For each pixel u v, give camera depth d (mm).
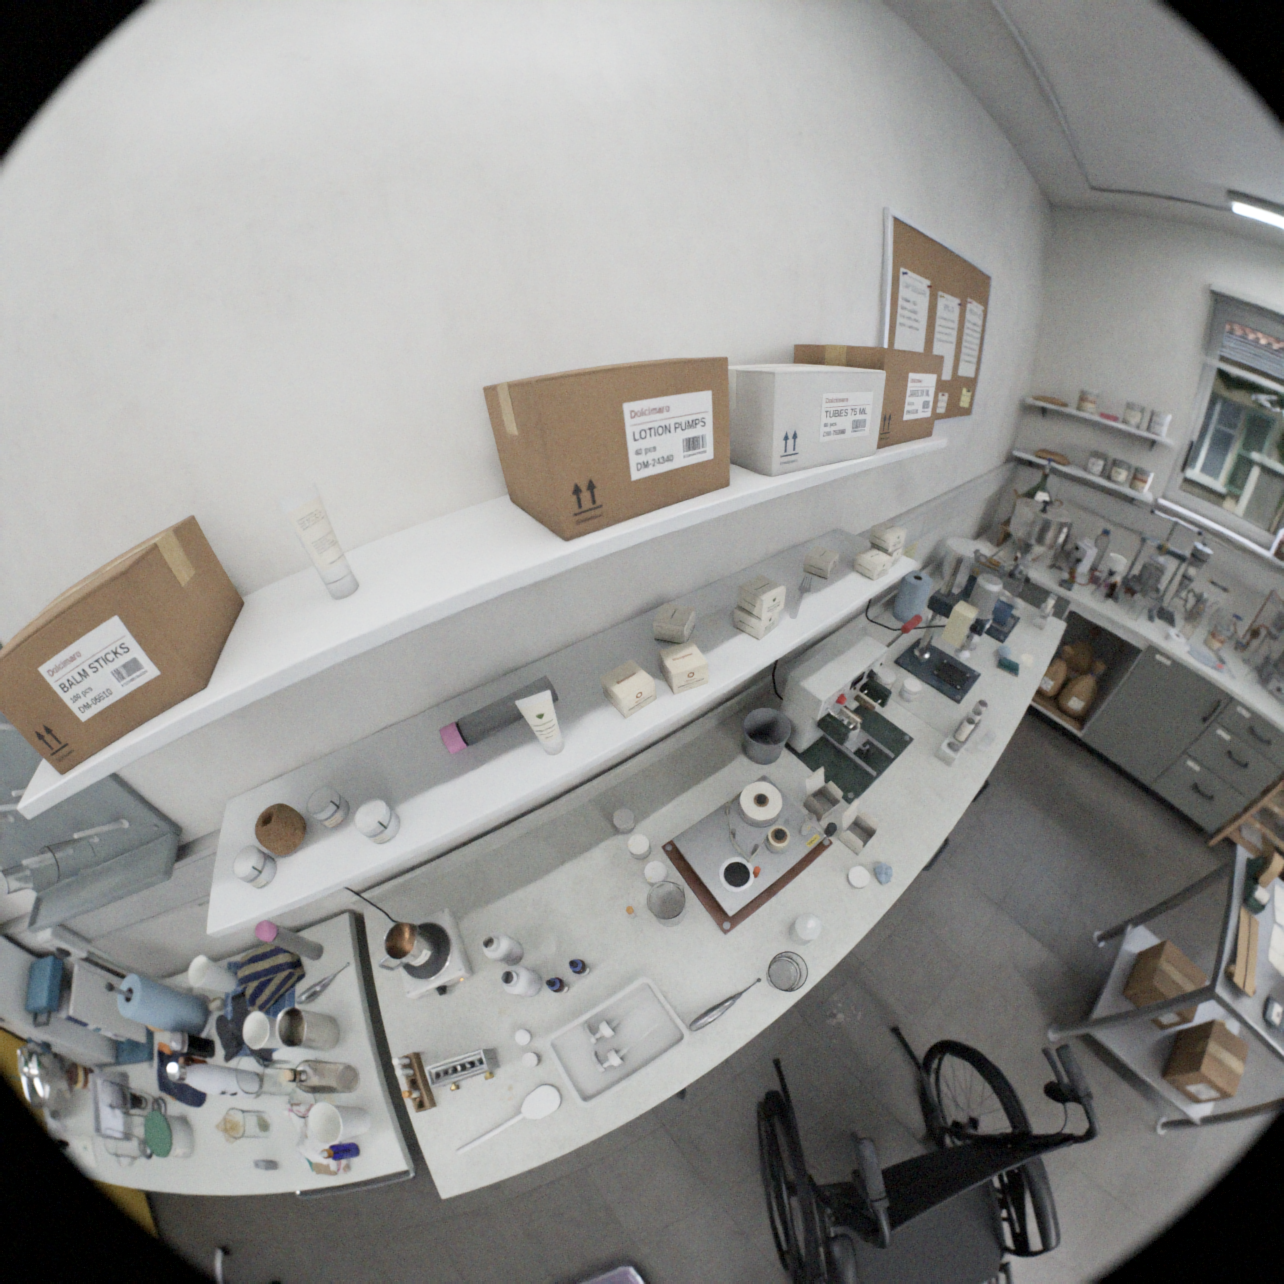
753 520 941
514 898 838
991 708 1131
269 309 297
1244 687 832
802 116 461
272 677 280
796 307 703
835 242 661
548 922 790
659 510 469
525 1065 523
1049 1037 728
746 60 357
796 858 818
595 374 348
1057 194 949
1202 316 733
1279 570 760
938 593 1202
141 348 216
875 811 935
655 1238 473
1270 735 667
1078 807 1460
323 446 416
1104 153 494
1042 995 872
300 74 143
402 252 351
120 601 186
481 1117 435
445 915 749
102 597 173
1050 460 1642
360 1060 484
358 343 381
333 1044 491
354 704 601
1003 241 993
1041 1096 563
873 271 754
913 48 402
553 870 898
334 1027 519
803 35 342
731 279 603
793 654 1388
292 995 564
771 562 1019
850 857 848
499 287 439
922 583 1433
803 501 1014
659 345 606
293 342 334
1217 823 906
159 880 356
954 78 491
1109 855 1203
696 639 794
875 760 1049
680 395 412
